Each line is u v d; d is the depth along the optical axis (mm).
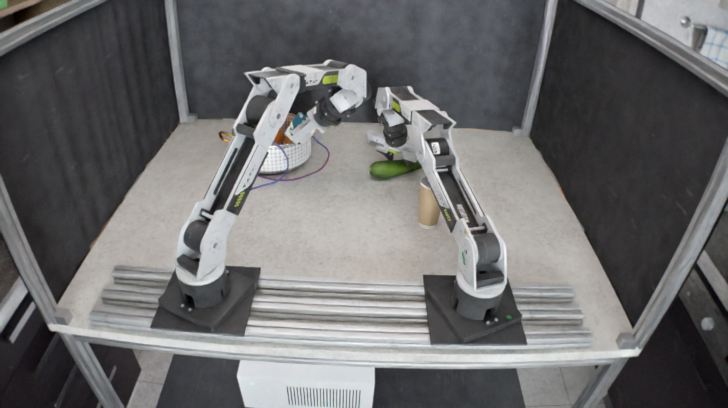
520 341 853
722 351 1025
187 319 861
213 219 818
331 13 1435
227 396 1487
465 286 851
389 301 979
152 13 1303
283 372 1374
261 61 1535
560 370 1882
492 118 1642
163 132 1501
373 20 1450
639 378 1427
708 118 699
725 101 648
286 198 1266
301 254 1087
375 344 873
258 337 871
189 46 1495
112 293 910
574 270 1074
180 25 1451
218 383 1525
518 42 1473
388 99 1153
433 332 868
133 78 1235
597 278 1052
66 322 858
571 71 1288
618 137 1032
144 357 1848
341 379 1365
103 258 1037
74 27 904
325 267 1055
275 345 873
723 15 1374
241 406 1461
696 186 738
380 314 915
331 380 1360
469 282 850
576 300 993
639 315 914
